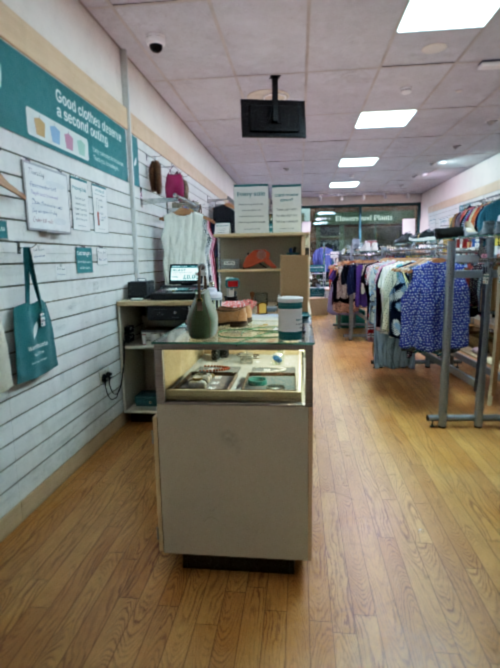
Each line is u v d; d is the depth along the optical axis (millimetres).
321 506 2256
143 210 3852
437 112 5024
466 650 1422
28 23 2246
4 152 2037
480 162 7774
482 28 3159
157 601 1647
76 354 2697
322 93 4369
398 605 1609
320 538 1999
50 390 2416
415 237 4142
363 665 1375
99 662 1401
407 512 2190
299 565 1827
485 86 4267
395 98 4541
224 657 1411
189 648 1446
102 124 3036
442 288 3319
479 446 2928
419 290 3334
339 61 3658
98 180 2989
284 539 1711
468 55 3590
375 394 4065
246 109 4037
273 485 1680
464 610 1581
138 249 3734
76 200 2681
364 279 4755
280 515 1697
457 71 3904
